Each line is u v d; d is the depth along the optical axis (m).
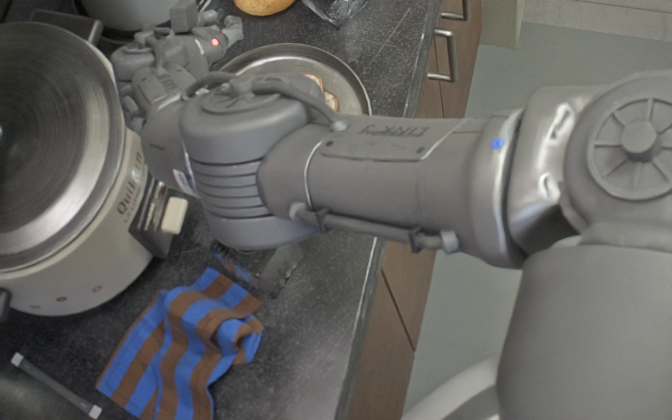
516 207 0.429
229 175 0.533
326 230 0.506
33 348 0.908
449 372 1.679
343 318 0.916
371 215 0.493
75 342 0.911
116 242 0.848
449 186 0.455
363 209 0.494
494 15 1.906
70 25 0.936
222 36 0.857
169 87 0.672
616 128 0.418
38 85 0.861
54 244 0.786
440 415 0.389
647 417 0.339
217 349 0.890
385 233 0.482
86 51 0.882
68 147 0.828
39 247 0.785
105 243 0.832
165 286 0.940
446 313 1.736
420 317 1.593
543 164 0.434
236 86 0.554
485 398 0.383
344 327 0.911
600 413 0.342
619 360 0.352
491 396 0.382
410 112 1.050
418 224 0.474
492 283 1.759
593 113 0.432
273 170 0.523
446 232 0.458
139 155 0.864
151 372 0.893
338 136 0.516
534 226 0.432
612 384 0.347
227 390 0.883
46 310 0.875
